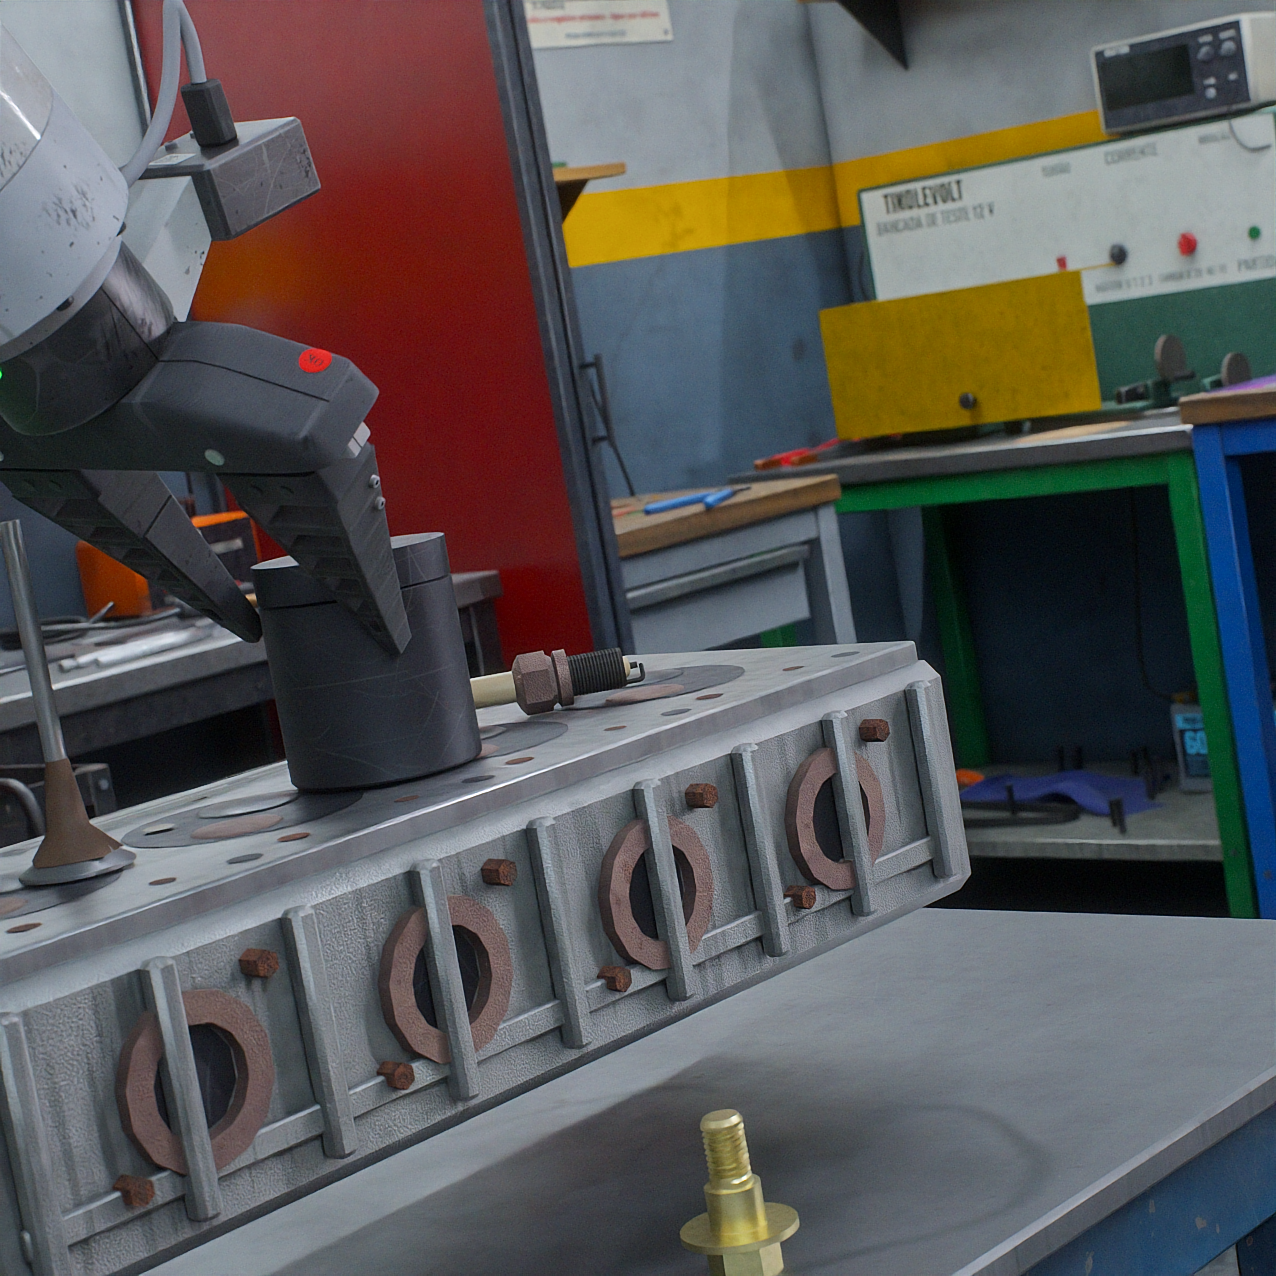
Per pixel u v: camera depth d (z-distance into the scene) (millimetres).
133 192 762
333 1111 715
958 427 4536
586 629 3491
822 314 4543
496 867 765
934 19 4836
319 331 3715
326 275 3682
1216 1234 887
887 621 5132
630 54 4653
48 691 742
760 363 4882
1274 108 4296
